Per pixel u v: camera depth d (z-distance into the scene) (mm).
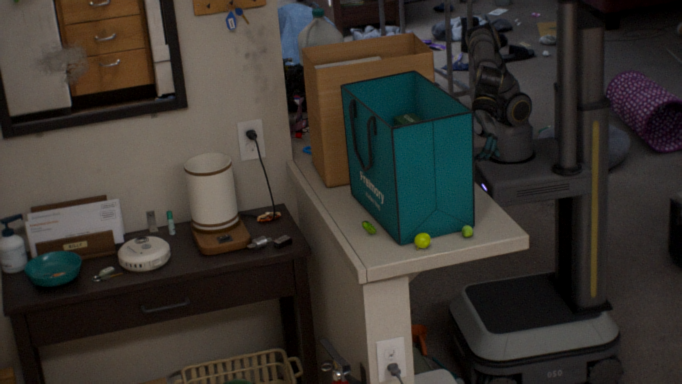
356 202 2984
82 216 3075
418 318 4201
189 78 3105
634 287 4278
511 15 7502
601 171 3494
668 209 4829
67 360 3315
